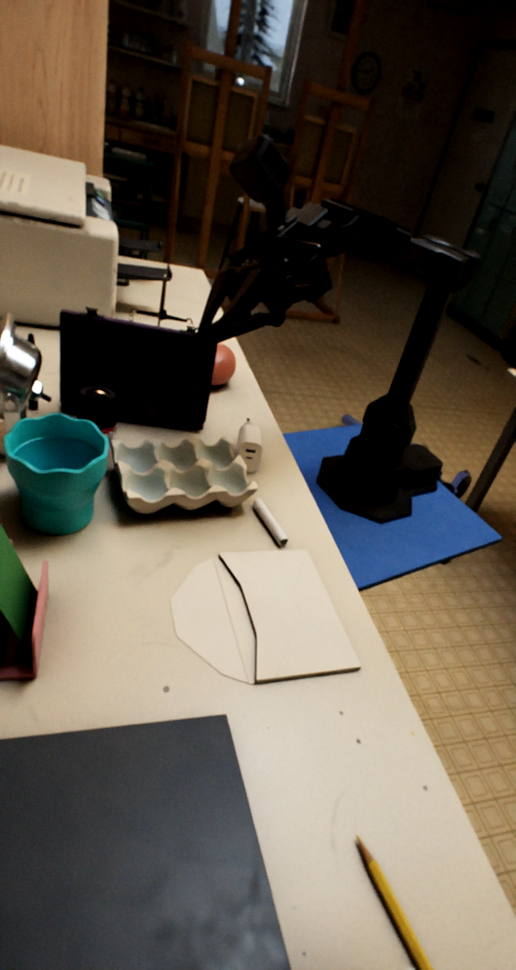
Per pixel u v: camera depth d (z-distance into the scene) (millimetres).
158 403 712
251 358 3348
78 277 847
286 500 670
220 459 682
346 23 5178
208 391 712
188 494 623
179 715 417
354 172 3945
